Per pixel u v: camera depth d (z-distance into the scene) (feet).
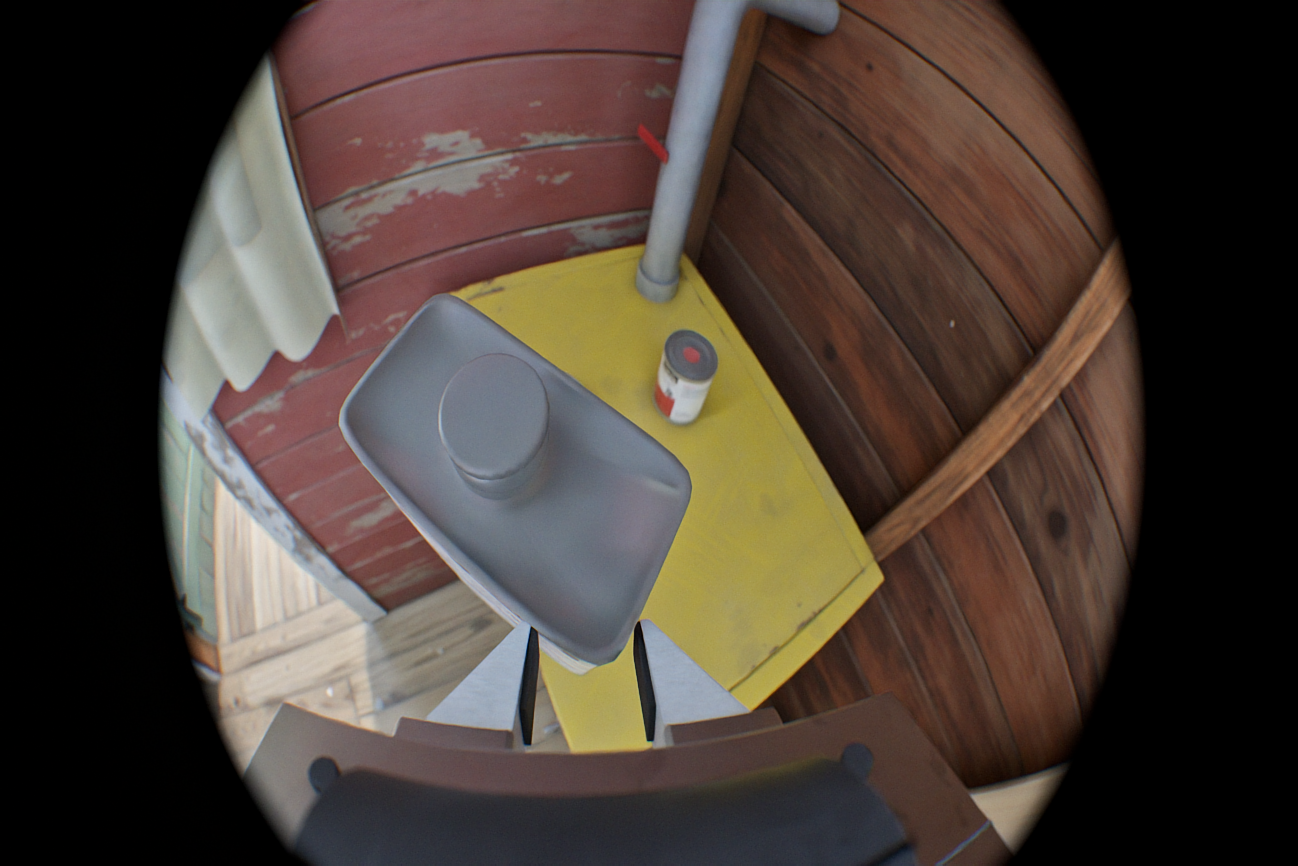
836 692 2.520
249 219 0.929
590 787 0.170
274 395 1.704
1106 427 0.791
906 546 1.815
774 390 2.024
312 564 2.736
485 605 4.530
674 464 0.431
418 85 1.247
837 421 2.075
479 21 1.198
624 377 1.851
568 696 1.191
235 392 1.472
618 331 1.981
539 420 0.345
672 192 1.719
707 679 0.323
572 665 0.574
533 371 0.363
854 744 0.184
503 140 1.654
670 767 0.184
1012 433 1.003
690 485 0.425
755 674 1.343
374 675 3.759
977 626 1.461
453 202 1.729
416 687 3.860
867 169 1.502
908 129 1.256
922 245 1.386
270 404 1.702
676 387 1.634
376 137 1.284
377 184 1.432
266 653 3.306
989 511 1.352
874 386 1.802
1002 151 0.933
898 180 1.413
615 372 1.853
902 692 1.964
